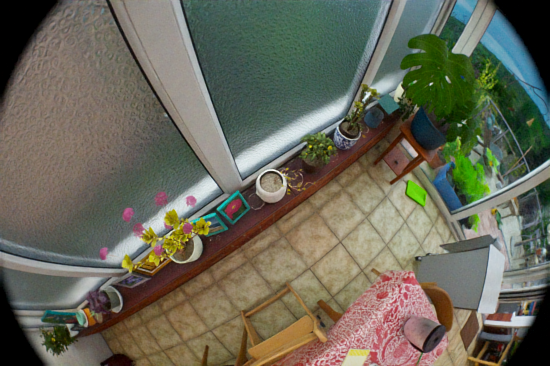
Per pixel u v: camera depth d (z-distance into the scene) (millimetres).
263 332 1143
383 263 1324
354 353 496
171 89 266
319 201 1515
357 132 866
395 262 1321
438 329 332
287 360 611
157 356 954
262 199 848
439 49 376
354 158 1468
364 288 1258
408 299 573
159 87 249
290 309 1216
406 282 603
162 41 175
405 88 923
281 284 1288
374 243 1388
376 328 537
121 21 101
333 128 981
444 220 1437
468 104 551
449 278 783
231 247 1169
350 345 517
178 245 634
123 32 122
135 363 854
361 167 1631
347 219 1463
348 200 1519
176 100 295
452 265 814
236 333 1132
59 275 272
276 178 805
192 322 1143
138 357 901
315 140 760
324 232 1428
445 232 1389
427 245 1355
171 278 737
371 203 1510
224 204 704
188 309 1184
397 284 638
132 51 162
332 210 1489
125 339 962
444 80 477
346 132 841
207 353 964
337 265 1335
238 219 841
